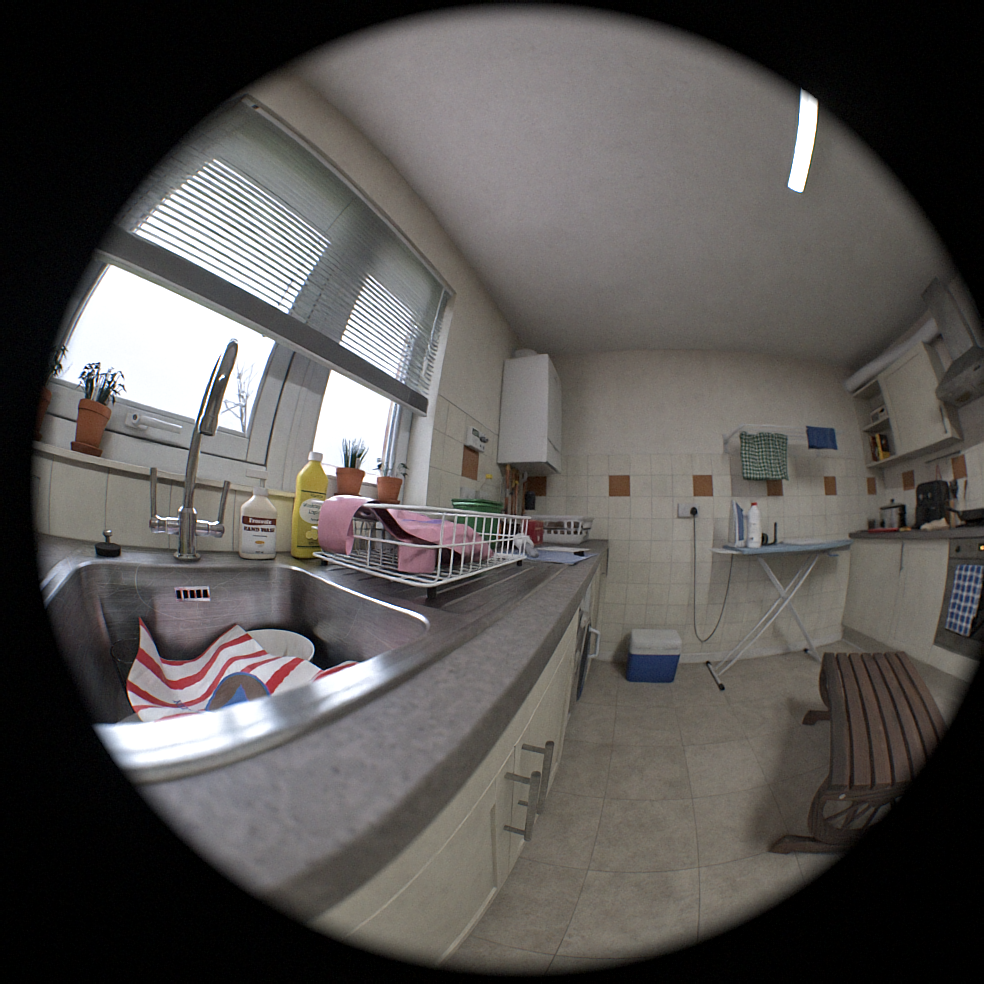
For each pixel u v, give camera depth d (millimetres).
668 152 403
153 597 120
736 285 1018
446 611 287
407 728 96
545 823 439
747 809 255
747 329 1349
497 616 283
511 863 210
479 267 1226
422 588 398
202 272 180
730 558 1532
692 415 1738
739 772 449
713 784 449
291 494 493
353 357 668
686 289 1191
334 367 613
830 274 552
